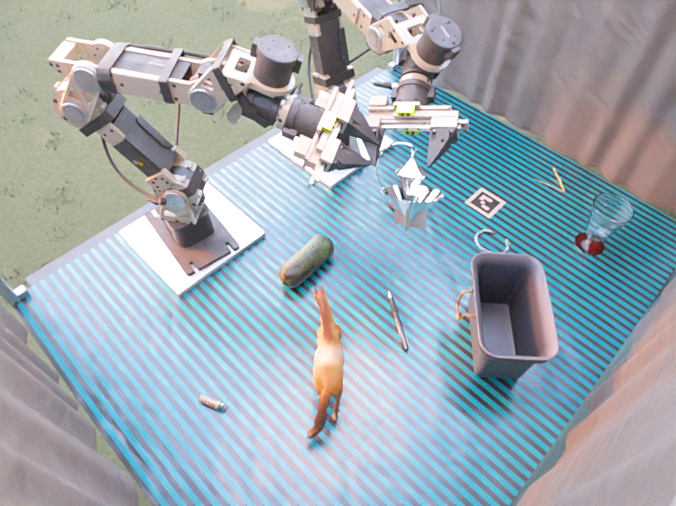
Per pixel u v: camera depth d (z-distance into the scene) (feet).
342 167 2.624
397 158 4.162
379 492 2.621
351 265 3.499
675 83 3.290
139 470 2.659
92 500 1.682
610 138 3.893
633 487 1.250
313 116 2.539
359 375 3.013
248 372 3.010
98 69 2.422
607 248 3.636
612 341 3.180
